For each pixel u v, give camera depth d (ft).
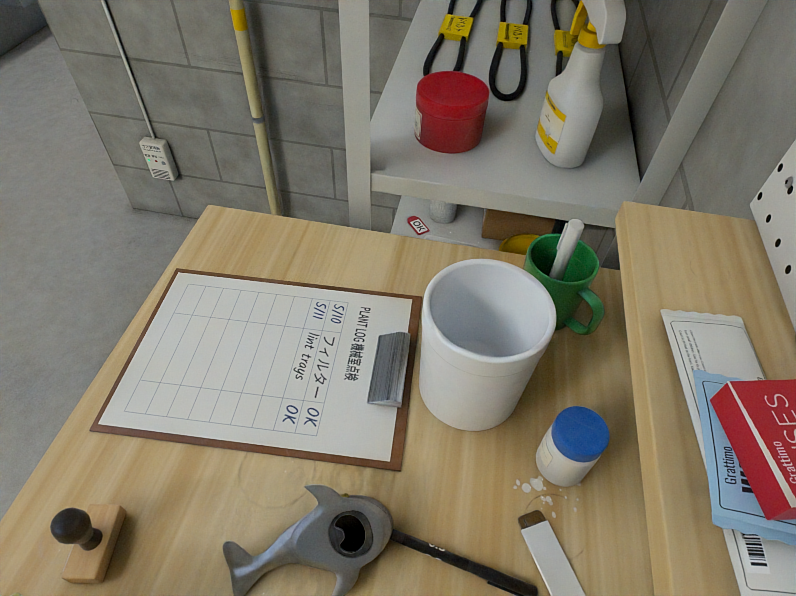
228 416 1.778
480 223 4.078
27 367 5.050
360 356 1.952
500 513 1.622
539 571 1.522
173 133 5.526
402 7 4.156
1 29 8.660
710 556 0.805
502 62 2.995
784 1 1.453
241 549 1.452
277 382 1.868
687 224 1.294
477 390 1.565
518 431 1.799
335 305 2.101
